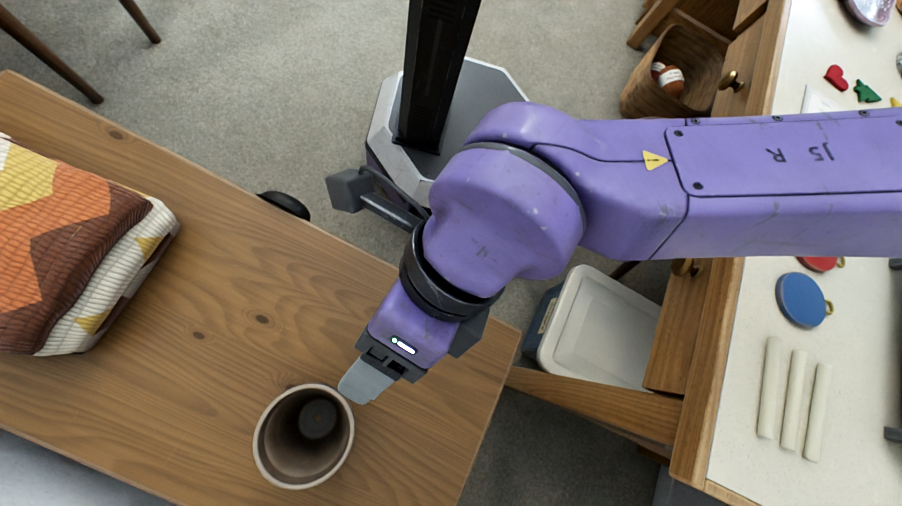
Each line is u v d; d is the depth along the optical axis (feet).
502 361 1.952
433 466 1.748
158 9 3.717
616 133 0.575
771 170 0.518
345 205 0.766
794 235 0.546
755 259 1.333
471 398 1.868
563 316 2.943
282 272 1.833
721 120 0.575
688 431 1.158
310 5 4.117
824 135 0.539
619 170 0.540
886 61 1.860
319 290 1.848
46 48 2.773
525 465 3.314
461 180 0.511
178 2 3.784
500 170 0.498
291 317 1.787
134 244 1.509
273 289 1.803
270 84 3.762
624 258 0.624
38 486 1.492
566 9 4.973
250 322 1.743
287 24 3.990
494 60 4.473
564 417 3.504
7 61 3.280
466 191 0.522
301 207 1.955
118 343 1.610
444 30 1.889
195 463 1.556
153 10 3.702
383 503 1.664
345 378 0.883
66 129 1.794
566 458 3.408
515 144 0.537
